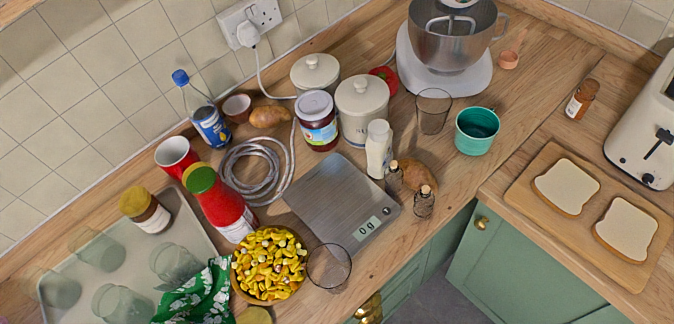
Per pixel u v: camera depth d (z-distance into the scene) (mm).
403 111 877
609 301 594
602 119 772
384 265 673
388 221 702
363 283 660
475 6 830
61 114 680
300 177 795
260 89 989
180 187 855
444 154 789
